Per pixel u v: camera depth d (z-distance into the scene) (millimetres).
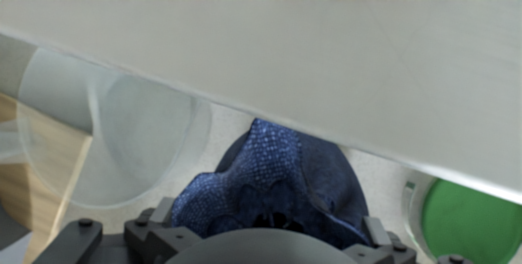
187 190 261
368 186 580
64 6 135
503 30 125
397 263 223
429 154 126
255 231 156
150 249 217
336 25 129
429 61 126
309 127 129
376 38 128
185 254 154
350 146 129
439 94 126
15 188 599
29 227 596
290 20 130
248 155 263
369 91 127
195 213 272
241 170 268
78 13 134
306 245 151
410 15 127
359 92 128
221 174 259
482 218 453
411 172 577
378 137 127
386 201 578
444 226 456
